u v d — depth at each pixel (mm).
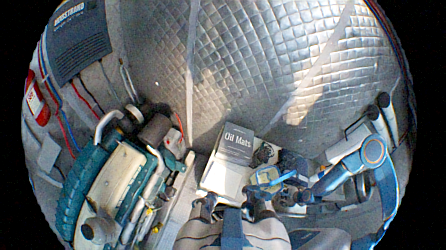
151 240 602
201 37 438
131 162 485
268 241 52
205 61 528
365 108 318
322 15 197
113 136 563
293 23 278
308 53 333
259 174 619
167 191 666
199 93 706
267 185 408
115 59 534
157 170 619
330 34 232
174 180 1143
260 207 95
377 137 104
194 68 578
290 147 801
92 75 408
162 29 438
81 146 431
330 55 289
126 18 390
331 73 336
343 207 624
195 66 566
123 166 458
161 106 965
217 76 575
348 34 180
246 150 630
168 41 487
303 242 156
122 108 784
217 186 543
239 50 438
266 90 539
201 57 517
